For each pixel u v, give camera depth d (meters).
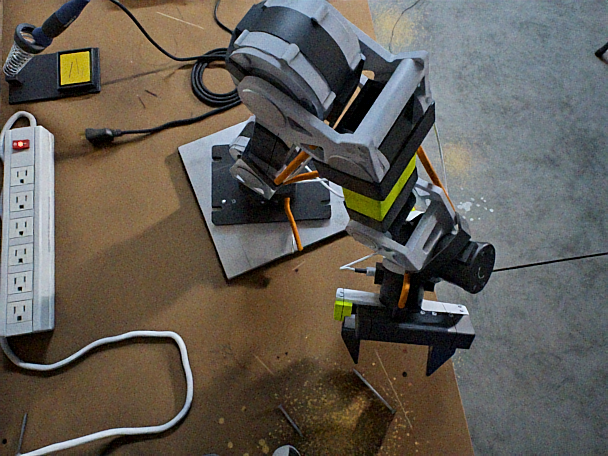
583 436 1.327
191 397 0.526
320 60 0.239
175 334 0.545
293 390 0.532
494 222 1.508
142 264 0.576
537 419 1.341
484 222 1.508
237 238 0.575
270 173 0.409
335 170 0.283
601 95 1.633
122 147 0.622
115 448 0.518
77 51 0.652
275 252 0.569
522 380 1.371
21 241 0.552
